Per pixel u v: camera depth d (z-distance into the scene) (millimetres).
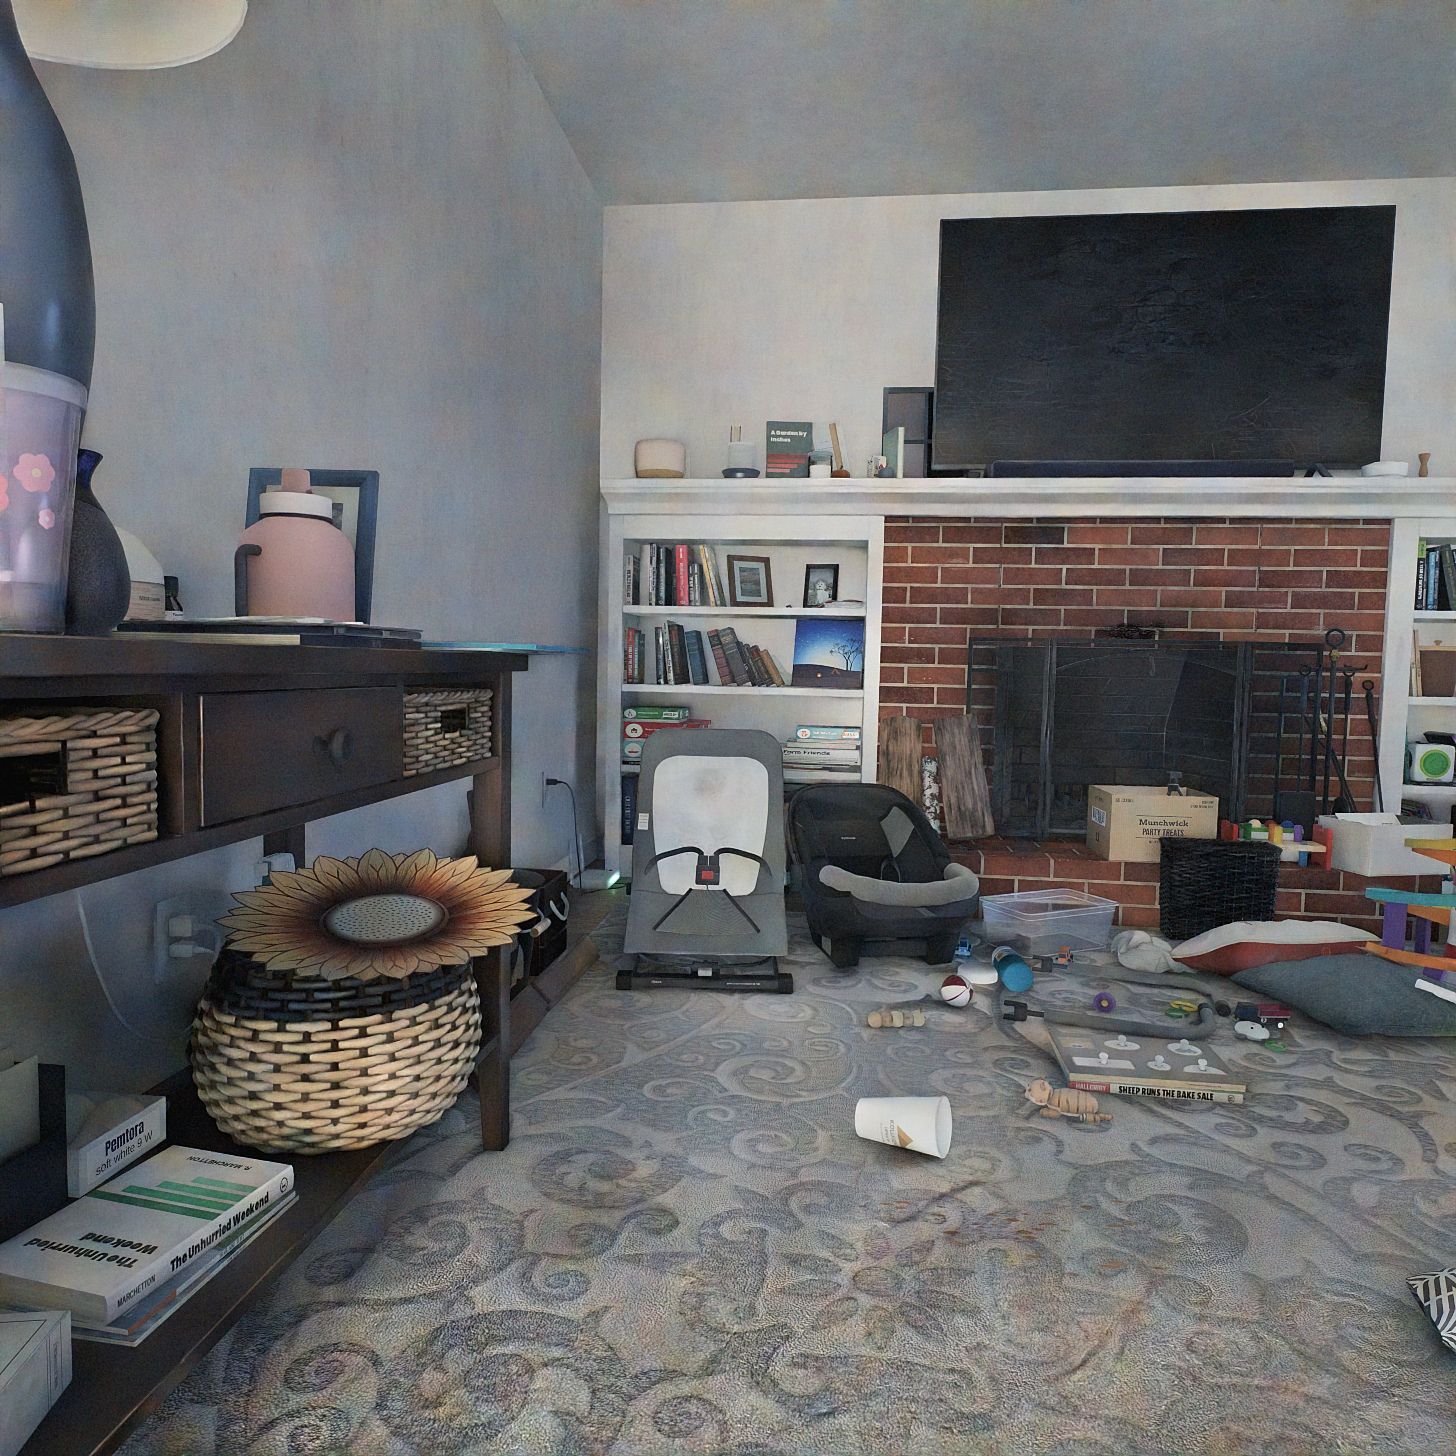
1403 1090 1841
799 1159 1535
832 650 3524
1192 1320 1172
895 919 2327
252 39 1585
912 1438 983
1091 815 3169
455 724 1481
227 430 1551
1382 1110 1754
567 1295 1193
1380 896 2498
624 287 3752
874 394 3666
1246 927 2388
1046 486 3203
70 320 855
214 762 815
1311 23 2610
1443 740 3296
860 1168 1511
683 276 3723
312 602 1286
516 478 2875
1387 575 3227
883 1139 1574
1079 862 2999
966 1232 1345
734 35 2711
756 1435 983
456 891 1332
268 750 891
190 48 1025
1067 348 3406
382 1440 966
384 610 2089
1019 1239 1331
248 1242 958
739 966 2354
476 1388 1038
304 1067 1097
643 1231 1331
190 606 1477
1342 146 3211
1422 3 2524
